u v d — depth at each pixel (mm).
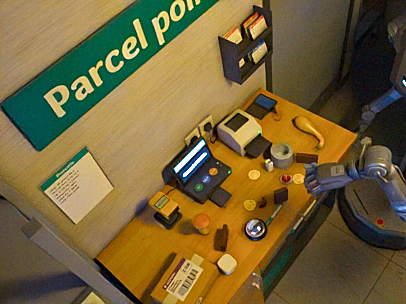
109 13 1208
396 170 1185
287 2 1992
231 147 1978
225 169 1877
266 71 2166
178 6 1398
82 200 1514
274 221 1735
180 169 1803
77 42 1171
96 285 1033
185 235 1763
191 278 1557
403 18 1705
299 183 1819
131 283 1675
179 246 1737
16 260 1081
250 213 1775
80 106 1277
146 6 1287
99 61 1248
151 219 1836
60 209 1455
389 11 3767
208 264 1578
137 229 1818
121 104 1436
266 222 1729
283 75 2366
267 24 1792
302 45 2368
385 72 3336
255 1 1773
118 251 1769
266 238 1696
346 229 2608
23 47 1052
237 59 1701
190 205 1846
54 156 1313
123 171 1632
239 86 2027
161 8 1341
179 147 1870
